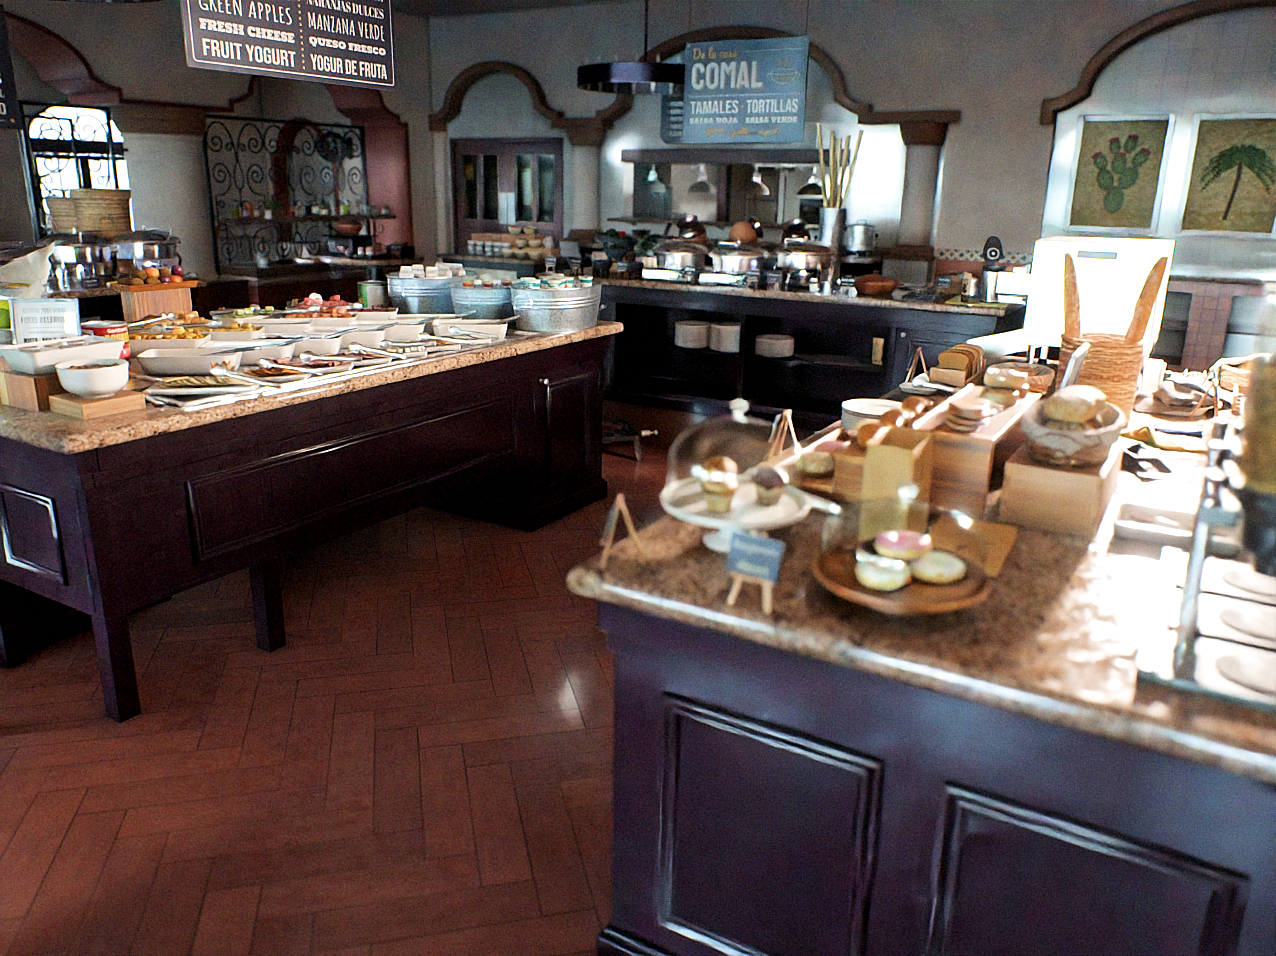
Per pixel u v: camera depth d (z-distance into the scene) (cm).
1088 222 923.1
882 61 977.2
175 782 266.3
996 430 203.6
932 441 193.1
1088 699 135.7
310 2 408.6
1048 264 349.7
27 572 301.9
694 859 187.4
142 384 325.4
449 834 247.4
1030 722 143.8
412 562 421.6
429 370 373.5
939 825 156.8
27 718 296.1
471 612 374.1
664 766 184.0
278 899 224.1
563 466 477.8
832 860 170.9
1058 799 147.0
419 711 304.1
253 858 237.3
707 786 181.4
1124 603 167.4
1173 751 130.1
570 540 450.9
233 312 445.5
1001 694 140.4
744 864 181.3
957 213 974.7
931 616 160.9
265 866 234.7
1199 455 262.4
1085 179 915.8
